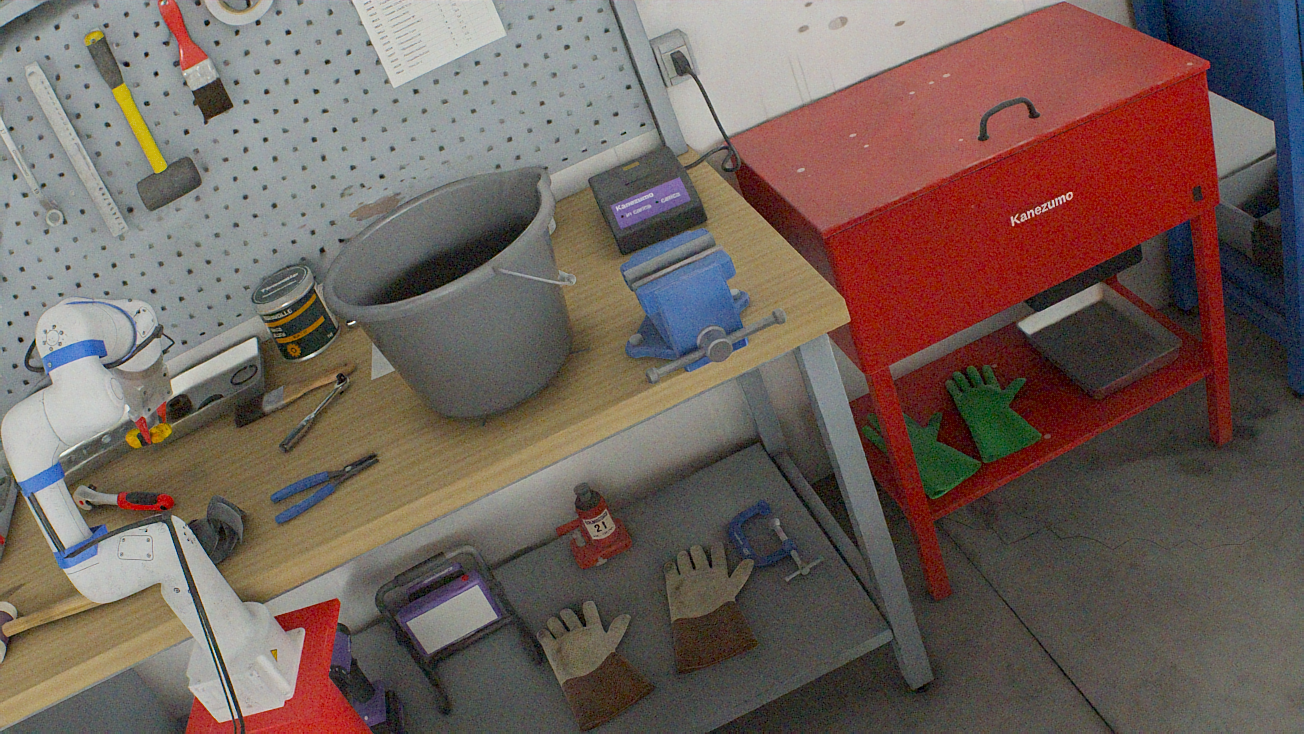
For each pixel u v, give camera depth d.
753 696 2.071
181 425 1.929
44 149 1.800
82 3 1.717
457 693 2.268
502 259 1.545
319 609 1.623
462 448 1.671
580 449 1.712
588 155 2.178
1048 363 2.524
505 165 2.130
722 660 2.151
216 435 1.913
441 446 1.690
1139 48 2.086
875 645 2.114
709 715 2.063
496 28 2.002
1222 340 2.336
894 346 2.033
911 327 2.027
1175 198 2.102
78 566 1.359
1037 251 2.046
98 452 1.999
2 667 1.572
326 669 1.526
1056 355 2.535
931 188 1.906
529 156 2.138
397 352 1.620
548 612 2.380
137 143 1.861
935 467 2.357
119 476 1.909
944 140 2.000
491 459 1.631
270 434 1.861
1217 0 2.226
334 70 1.935
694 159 2.190
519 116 2.096
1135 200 2.070
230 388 2.027
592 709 2.120
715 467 2.592
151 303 1.999
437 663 2.349
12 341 1.925
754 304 1.747
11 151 1.745
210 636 1.344
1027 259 2.046
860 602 2.174
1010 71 2.144
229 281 2.038
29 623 1.603
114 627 1.572
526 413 1.694
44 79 1.728
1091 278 2.357
